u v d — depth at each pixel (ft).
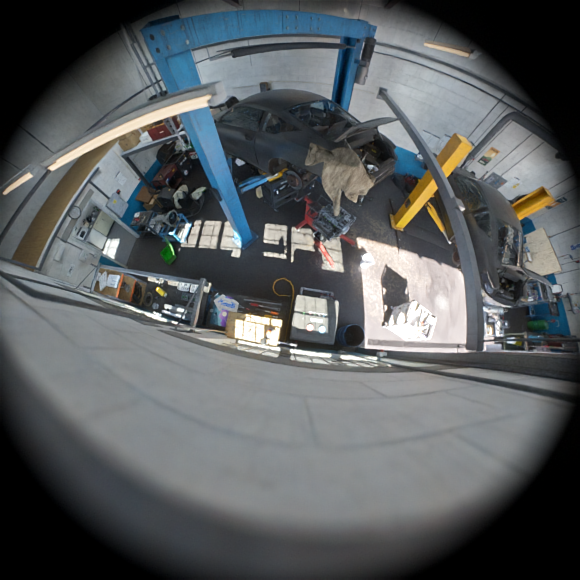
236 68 6.968
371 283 12.031
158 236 13.018
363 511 0.190
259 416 0.757
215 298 9.207
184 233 12.935
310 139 4.951
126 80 6.179
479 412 0.542
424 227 13.235
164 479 0.208
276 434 0.595
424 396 1.056
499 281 5.196
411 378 1.937
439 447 0.366
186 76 2.227
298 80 7.867
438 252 12.568
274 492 0.257
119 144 7.203
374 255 12.545
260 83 7.985
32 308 0.712
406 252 12.581
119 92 6.888
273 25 1.912
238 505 0.201
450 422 0.529
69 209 5.742
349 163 4.737
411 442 0.463
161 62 1.761
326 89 8.282
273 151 5.855
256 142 6.034
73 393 0.300
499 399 0.639
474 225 5.741
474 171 9.637
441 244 12.702
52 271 5.517
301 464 0.393
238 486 0.259
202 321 8.788
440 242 12.716
